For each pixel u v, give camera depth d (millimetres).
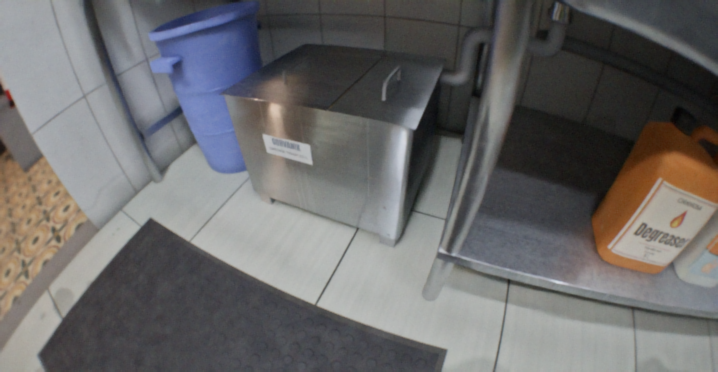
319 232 718
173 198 836
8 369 292
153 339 481
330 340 501
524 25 200
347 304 566
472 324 502
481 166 309
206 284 600
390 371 445
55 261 616
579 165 562
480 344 465
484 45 720
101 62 587
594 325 427
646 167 275
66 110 555
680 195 221
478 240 441
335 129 507
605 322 422
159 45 618
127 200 824
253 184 753
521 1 187
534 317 484
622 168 353
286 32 1067
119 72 689
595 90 666
